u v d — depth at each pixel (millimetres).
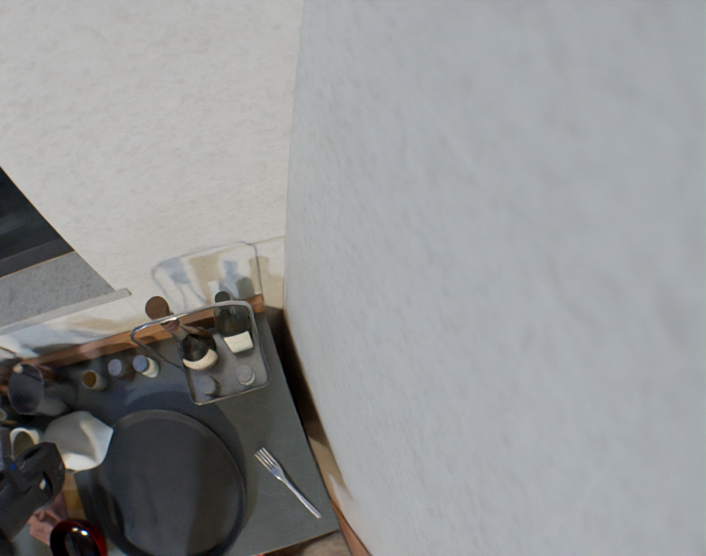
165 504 550
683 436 53
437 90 118
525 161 91
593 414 83
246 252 546
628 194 62
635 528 65
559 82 69
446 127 121
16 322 421
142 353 681
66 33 151
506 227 107
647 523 61
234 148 335
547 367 101
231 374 702
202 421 652
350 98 191
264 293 733
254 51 240
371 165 191
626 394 71
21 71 152
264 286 699
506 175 100
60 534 436
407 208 167
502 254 112
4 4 106
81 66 179
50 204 276
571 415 92
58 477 416
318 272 386
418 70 124
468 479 168
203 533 541
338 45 184
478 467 155
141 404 637
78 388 614
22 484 320
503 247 111
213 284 604
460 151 118
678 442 54
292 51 253
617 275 70
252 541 566
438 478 207
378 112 166
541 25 66
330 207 284
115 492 534
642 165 56
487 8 80
